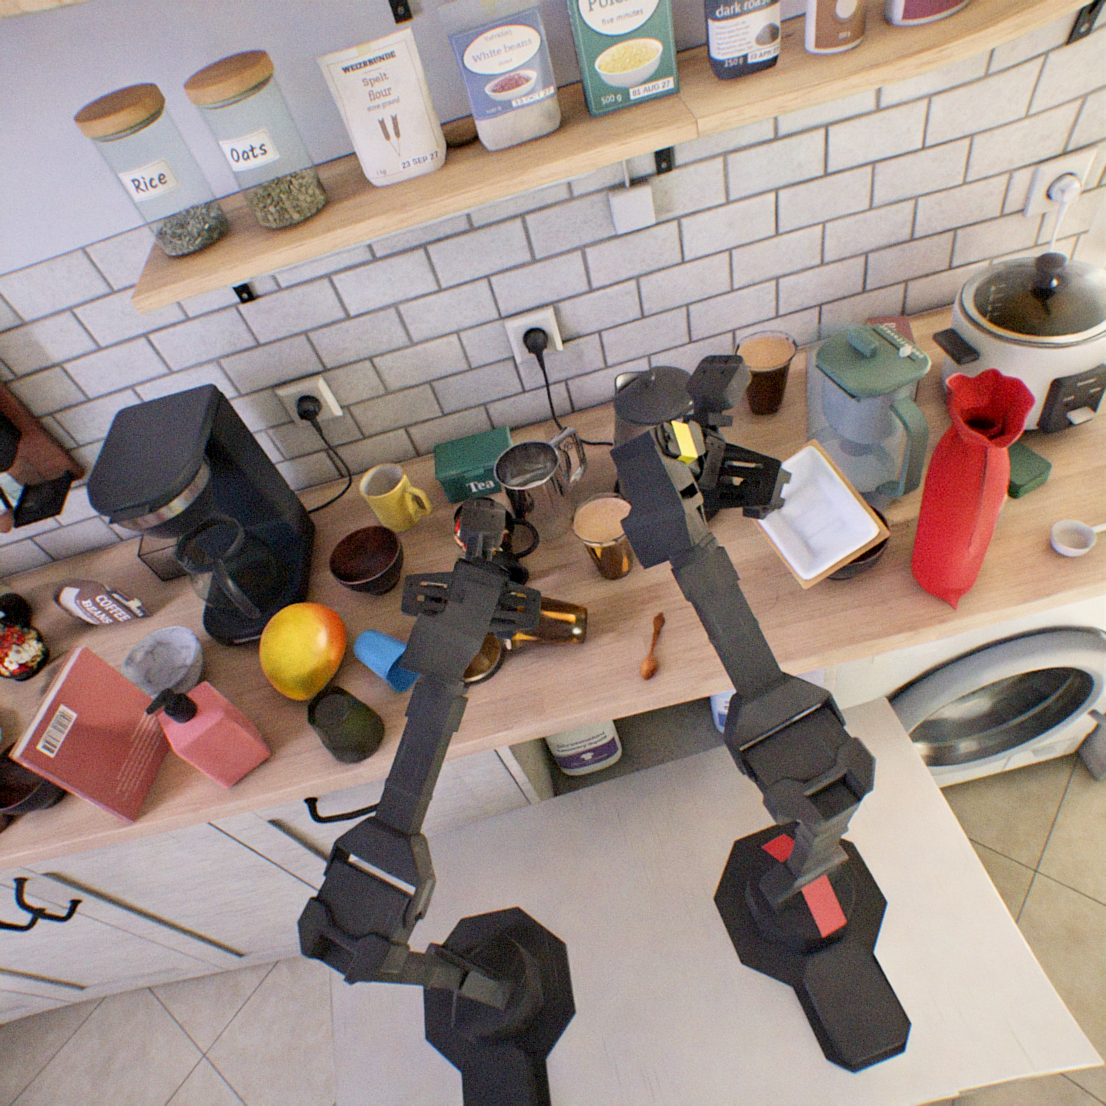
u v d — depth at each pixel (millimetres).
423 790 687
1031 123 1114
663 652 1046
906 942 941
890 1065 868
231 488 1189
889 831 1026
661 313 1274
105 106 827
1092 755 1624
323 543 1344
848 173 1134
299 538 1293
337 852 709
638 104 900
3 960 1488
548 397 1326
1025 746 1459
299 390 1264
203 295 1132
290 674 1069
